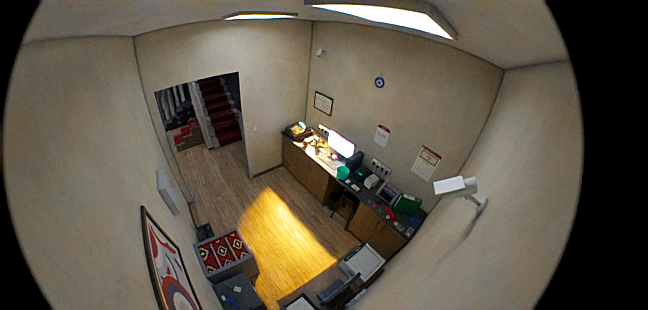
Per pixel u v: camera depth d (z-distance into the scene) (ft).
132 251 1.737
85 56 1.431
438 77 5.113
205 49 6.910
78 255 0.673
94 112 1.785
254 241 8.905
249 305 4.815
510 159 1.126
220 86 17.726
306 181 11.546
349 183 8.604
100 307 0.558
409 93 6.365
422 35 4.568
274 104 10.714
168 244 3.403
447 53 4.469
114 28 1.883
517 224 0.524
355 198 8.886
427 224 5.052
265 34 8.116
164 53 5.905
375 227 7.484
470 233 1.265
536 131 0.660
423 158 6.626
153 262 2.176
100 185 1.582
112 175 2.049
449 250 1.530
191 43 6.395
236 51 7.801
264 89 9.809
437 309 0.748
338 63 8.871
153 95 6.475
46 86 0.624
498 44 1.161
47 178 0.595
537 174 0.500
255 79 9.182
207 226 7.922
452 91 4.829
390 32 5.975
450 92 4.908
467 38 1.897
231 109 17.368
